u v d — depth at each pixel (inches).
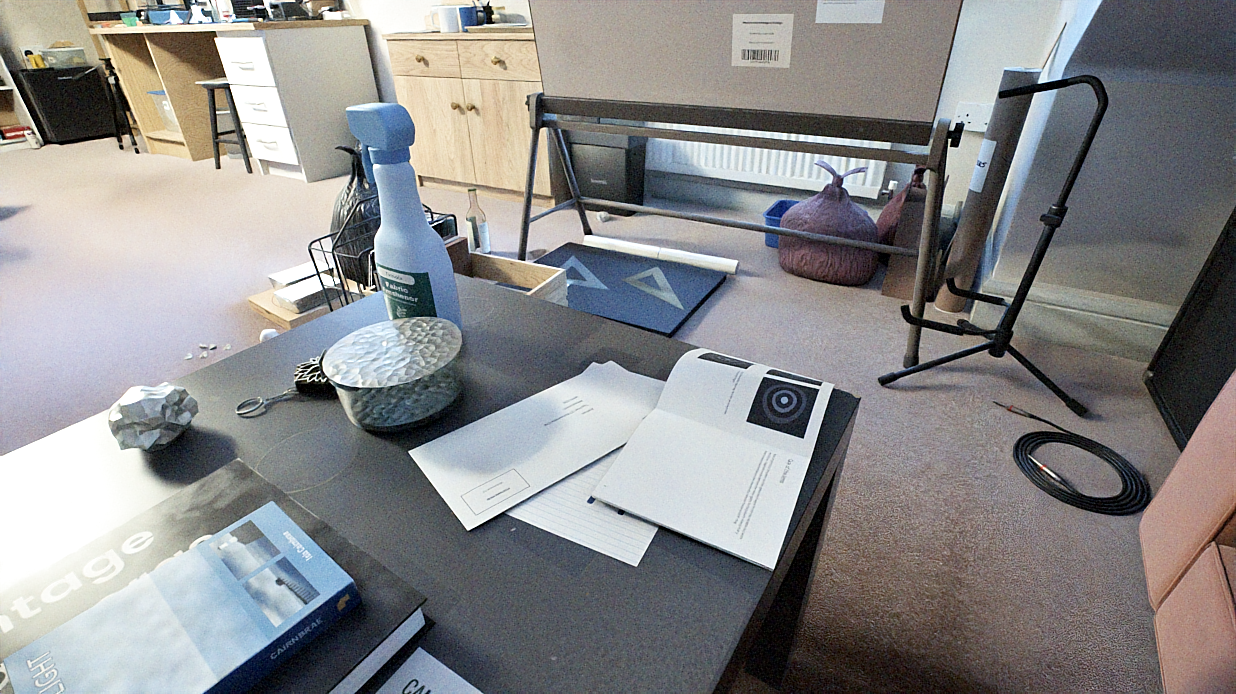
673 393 20.06
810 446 18.04
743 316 64.09
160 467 18.22
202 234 91.49
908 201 66.69
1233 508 25.57
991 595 33.33
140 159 143.10
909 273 66.06
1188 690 24.20
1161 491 32.91
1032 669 29.49
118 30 125.52
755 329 61.49
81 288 73.85
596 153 92.11
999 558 35.56
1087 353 56.29
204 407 21.02
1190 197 47.93
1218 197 46.99
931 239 50.06
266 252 83.95
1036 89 41.09
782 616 26.08
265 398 21.47
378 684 12.21
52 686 10.39
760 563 14.61
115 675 10.59
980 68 72.07
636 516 16.20
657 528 15.81
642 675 12.32
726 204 97.74
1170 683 25.74
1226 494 26.11
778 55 50.58
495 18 99.62
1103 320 54.88
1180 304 51.61
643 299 66.00
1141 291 52.71
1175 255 50.22
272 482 17.58
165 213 102.07
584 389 21.43
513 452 18.45
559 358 23.65
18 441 46.82
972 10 69.84
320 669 11.48
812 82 50.50
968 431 46.28
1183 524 29.03
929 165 47.76
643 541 15.43
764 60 51.42
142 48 140.51
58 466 18.29
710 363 20.75
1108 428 46.27
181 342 60.93
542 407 20.52
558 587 14.26
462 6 101.23
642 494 16.55
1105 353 56.05
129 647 11.07
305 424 20.07
